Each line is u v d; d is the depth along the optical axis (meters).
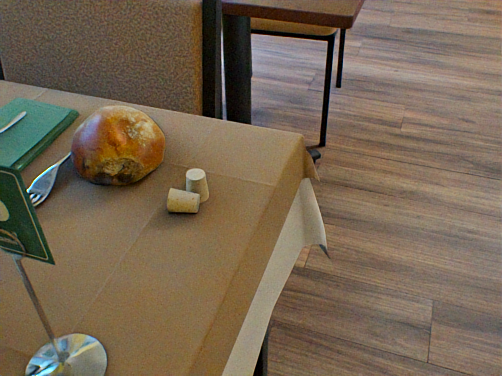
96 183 0.544
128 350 0.398
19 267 0.308
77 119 0.650
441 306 1.335
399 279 1.404
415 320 1.303
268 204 0.525
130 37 0.747
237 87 1.448
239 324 0.484
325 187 1.702
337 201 1.649
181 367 0.387
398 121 1.997
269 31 1.670
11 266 0.465
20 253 0.299
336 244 1.506
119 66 0.777
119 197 0.535
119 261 0.468
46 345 0.398
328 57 1.666
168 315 0.423
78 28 0.768
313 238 0.735
